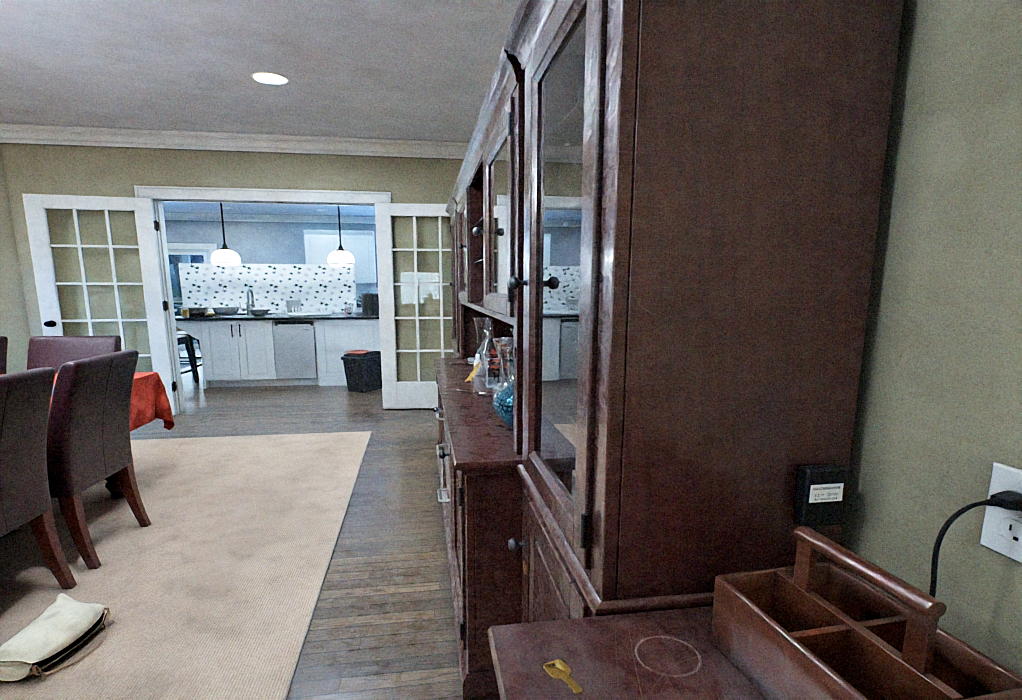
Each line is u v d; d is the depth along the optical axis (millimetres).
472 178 2208
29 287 4208
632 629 663
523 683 573
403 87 3187
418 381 4694
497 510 1345
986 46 569
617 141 618
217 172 4262
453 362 2959
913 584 671
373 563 2111
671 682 574
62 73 2983
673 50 609
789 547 747
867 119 656
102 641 1638
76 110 3615
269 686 1457
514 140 1251
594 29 658
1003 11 551
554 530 933
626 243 639
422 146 4390
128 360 2242
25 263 4176
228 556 2155
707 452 703
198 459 3354
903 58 665
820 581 653
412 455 3453
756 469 718
